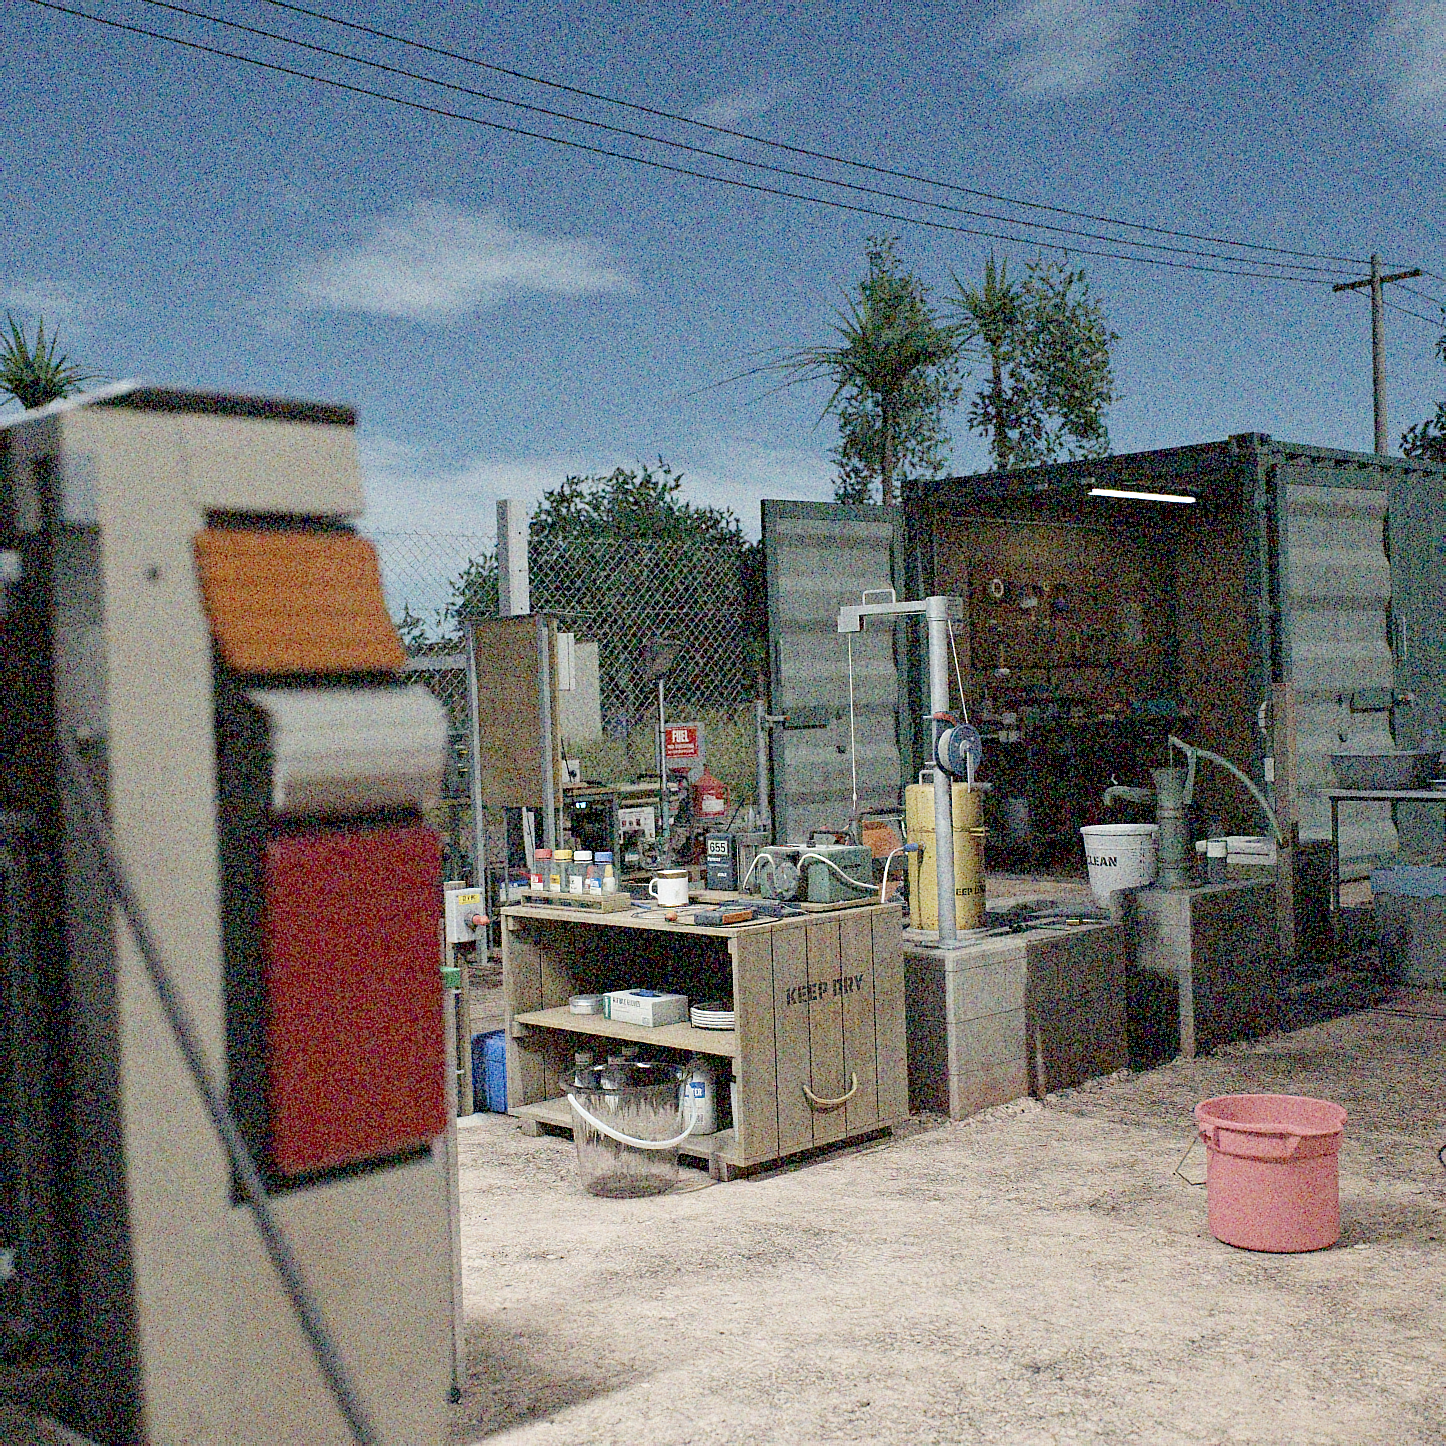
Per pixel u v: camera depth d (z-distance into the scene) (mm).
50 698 993
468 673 8144
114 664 904
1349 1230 3852
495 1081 5203
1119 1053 5396
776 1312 3461
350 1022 987
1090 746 11768
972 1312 3425
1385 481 10452
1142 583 13319
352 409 999
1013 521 12234
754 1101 4378
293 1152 961
